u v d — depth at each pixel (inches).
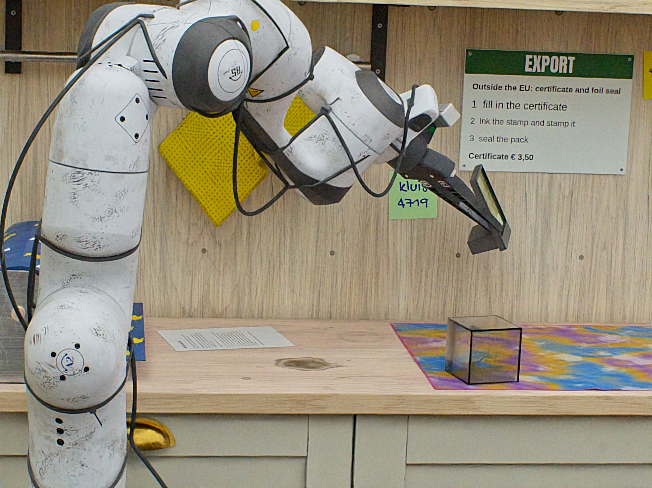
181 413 84.09
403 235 100.36
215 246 99.04
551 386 86.95
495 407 85.30
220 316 99.87
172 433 84.23
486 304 101.83
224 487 85.42
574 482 87.81
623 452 87.51
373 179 99.49
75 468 70.98
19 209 97.17
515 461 86.84
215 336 94.88
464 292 101.51
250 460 85.33
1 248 68.93
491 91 99.30
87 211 69.05
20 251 86.53
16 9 94.87
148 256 98.64
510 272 101.64
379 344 94.76
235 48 69.96
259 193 98.78
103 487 71.71
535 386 86.82
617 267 102.45
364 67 95.68
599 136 100.66
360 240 100.09
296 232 99.50
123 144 68.98
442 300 101.43
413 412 84.80
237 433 84.66
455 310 101.65
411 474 86.57
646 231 102.25
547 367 90.94
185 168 95.05
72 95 69.01
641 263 102.60
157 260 98.76
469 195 91.44
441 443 86.14
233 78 69.98
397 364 90.36
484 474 87.08
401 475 86.18
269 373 87.32
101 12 72.95
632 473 88.13
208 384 84.63
